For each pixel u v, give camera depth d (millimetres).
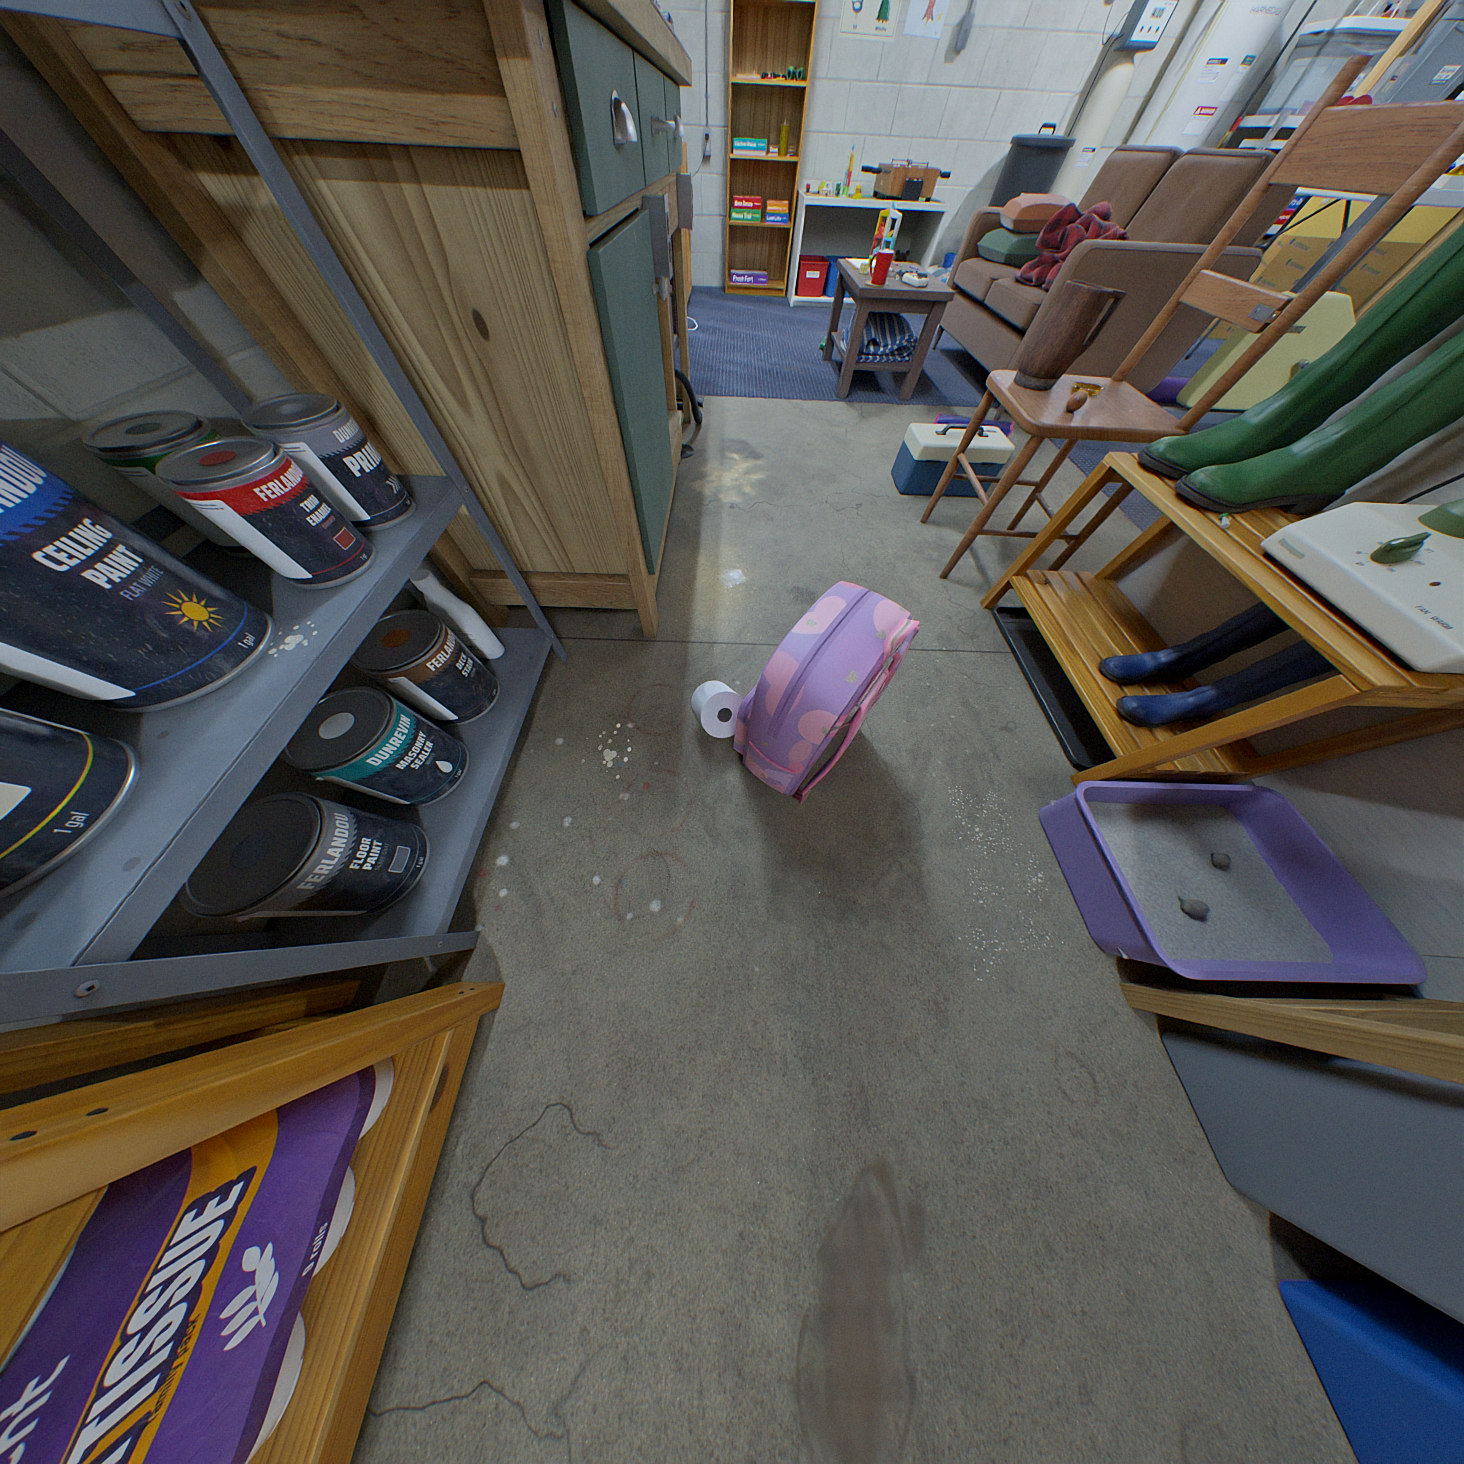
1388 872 614
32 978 227
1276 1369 445
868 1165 524
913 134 2746
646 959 646
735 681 979
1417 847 589
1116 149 1843
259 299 486
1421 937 584
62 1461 225
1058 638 918
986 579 1239
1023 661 1040
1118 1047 601
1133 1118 557
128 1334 252
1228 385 763
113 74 357
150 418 394
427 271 487
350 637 418
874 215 3046
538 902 689
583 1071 568
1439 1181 368
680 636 1060
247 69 354
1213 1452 415
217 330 492
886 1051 590
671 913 685
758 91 2605
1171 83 2361
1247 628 699
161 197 406
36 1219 193
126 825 289
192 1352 281
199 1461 284
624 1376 430
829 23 2409
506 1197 499
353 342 550
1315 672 621
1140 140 2533
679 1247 481
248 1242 317
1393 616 474
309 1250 362
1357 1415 414
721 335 2619
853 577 1225
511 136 382
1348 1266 488
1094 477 820
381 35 339
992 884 728
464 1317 448
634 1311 454
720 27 2427
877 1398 427
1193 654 775
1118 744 758
